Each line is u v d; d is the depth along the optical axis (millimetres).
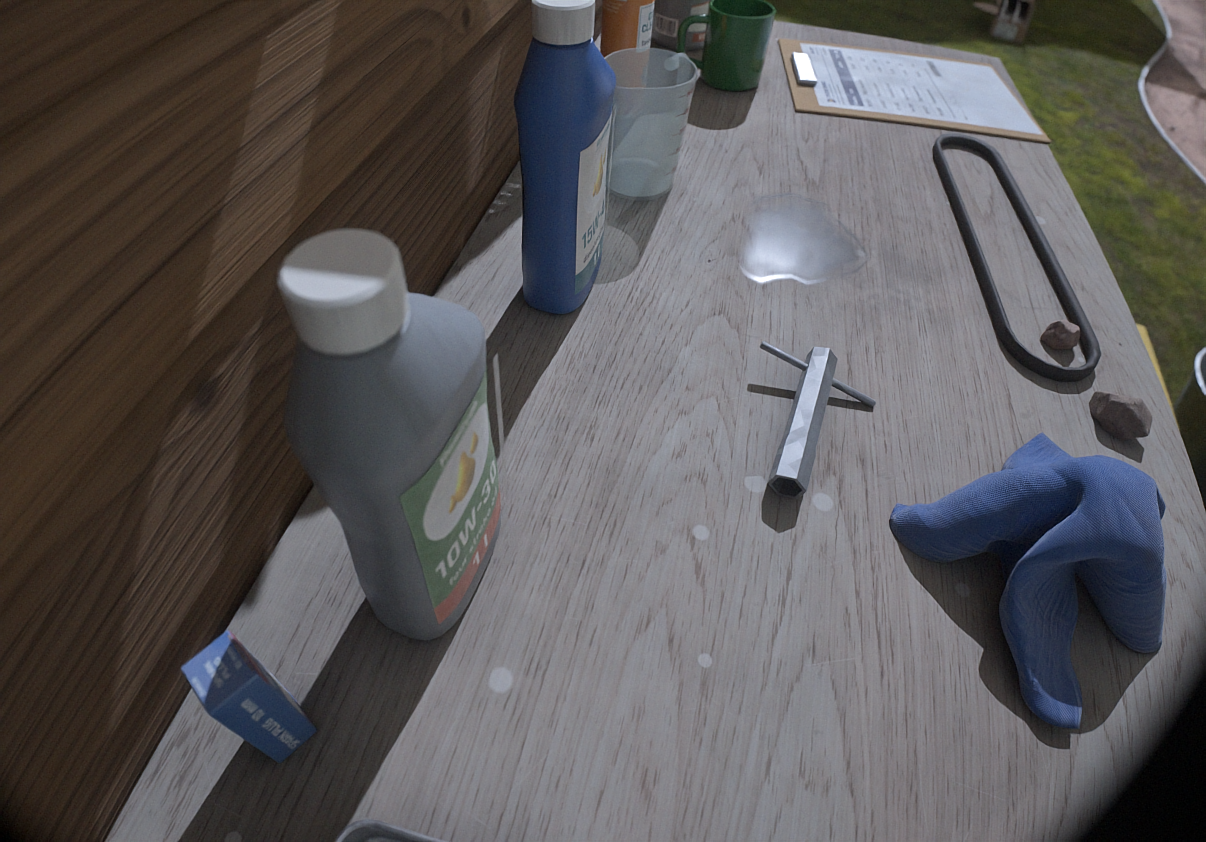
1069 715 293
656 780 295
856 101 793
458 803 288
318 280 201
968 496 360
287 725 284
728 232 605
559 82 398
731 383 474
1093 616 339
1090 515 309
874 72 858
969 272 563
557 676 331
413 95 446
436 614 321
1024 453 417
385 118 417
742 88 810
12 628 218
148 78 243
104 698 266
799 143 724
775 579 368
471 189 589
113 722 272
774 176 674
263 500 379
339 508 257
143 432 274
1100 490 311
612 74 438
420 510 263
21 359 208
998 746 295
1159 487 398
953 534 357
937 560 369
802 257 578
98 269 234
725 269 566
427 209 509
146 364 264
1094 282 554
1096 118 2612
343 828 278
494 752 305
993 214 629
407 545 275
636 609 357
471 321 271
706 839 275
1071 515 316
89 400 239
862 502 402
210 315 297
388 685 327
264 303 341
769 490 410
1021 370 479
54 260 215
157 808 278
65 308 223
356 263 207
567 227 466
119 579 270
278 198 330
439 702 321
